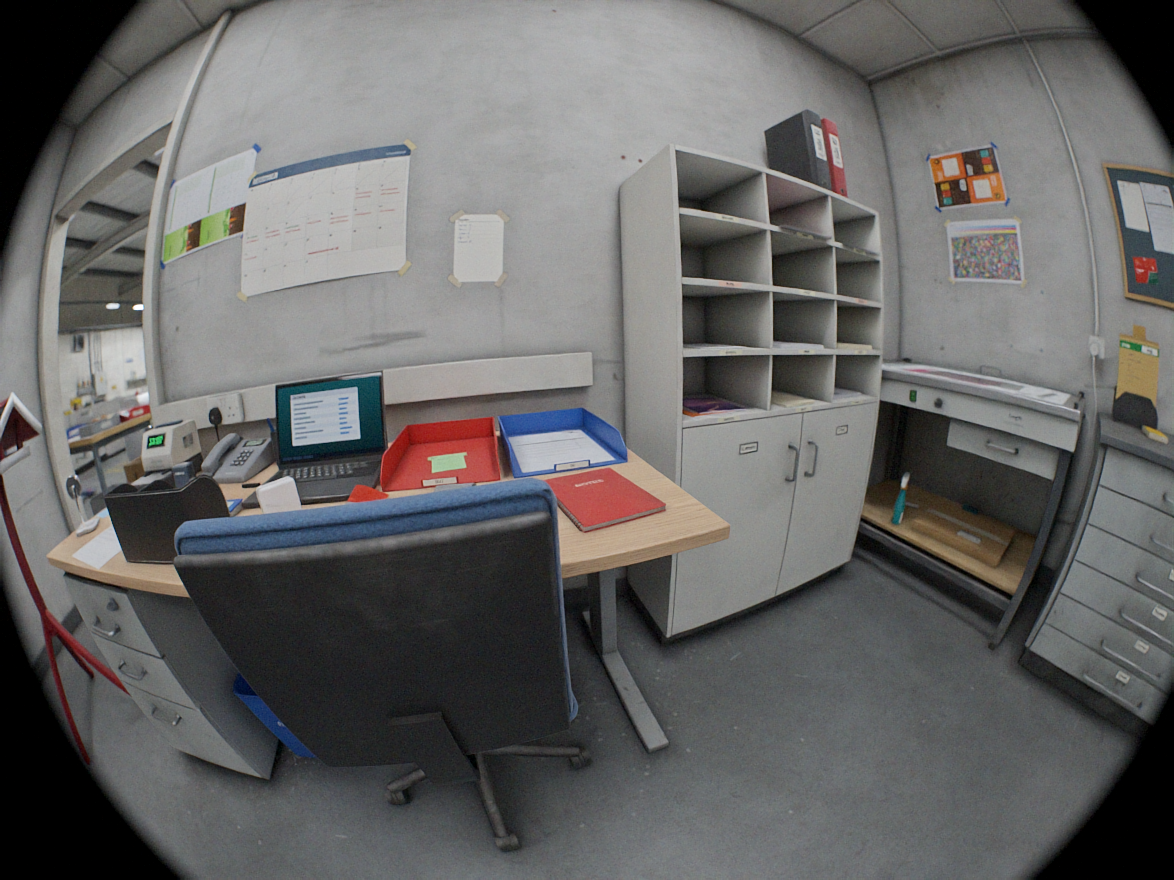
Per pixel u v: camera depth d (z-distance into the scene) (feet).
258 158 2.323
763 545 3.861
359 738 1.018
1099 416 1.911
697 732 2.695
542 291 3.752
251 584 0.739
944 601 3.562
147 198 6.229
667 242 2.942
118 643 0.730
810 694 2.877
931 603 3.620
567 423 3.802
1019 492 3.618
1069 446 1.813
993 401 2.742
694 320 4.290
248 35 1.511
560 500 2.144
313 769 1.747
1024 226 2.893
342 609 0.890
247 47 1.608
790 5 3.140
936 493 5.285
